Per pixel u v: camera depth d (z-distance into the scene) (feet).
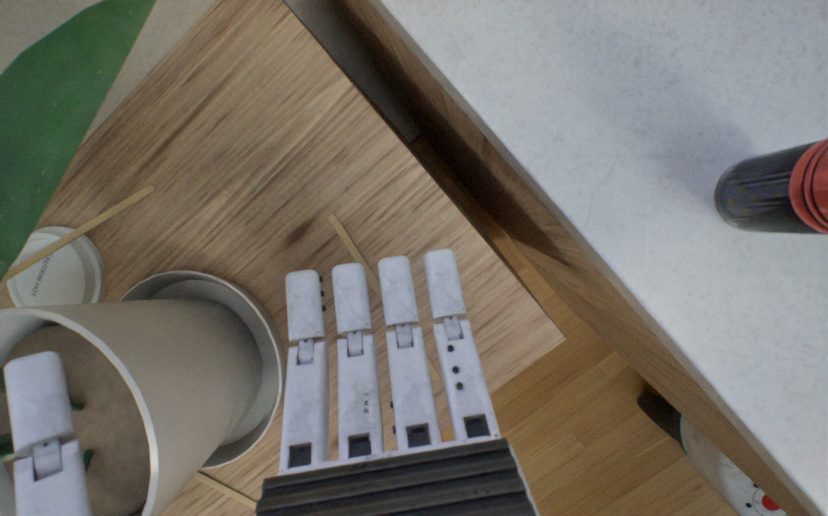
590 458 3.497
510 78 0.601
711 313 0.577
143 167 1.071
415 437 0.476
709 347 0.580
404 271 0.585
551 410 3.525
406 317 0.565
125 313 0.744
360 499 0.375
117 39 0.382
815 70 0.540
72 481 0.393
